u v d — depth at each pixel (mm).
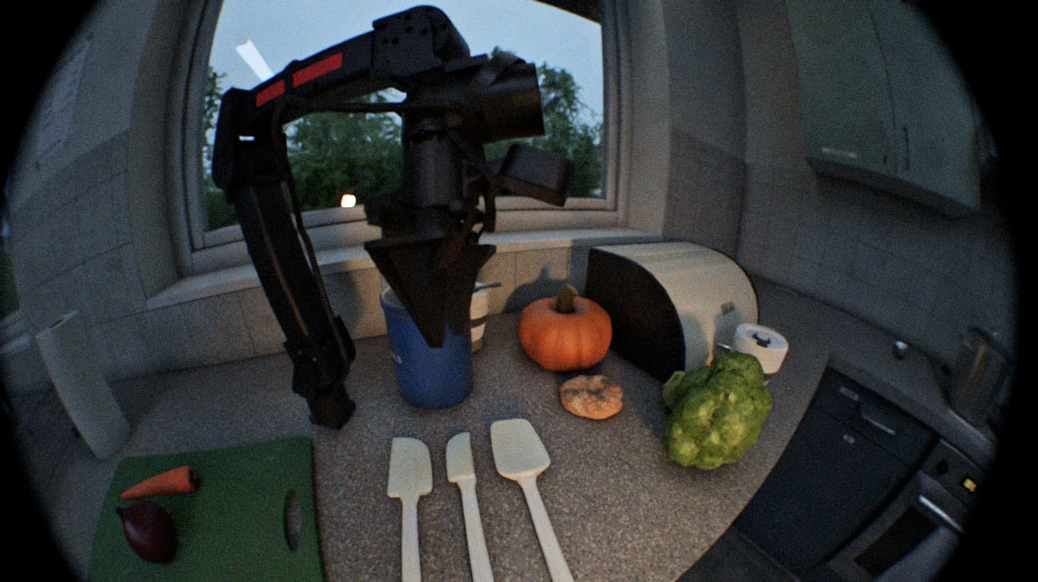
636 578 179
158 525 99
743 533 768
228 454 255
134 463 163
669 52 669
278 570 148
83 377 125
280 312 290
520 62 195
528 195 224
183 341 395
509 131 200
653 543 210
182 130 353
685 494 258
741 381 244
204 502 179
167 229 406
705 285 494
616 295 531
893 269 501
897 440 270
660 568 183
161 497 150
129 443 191
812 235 840
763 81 807
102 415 151
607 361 527
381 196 139
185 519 146
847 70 321
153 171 317
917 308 401
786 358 492
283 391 409
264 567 145
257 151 238
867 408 387
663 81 723
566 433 367
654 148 845
